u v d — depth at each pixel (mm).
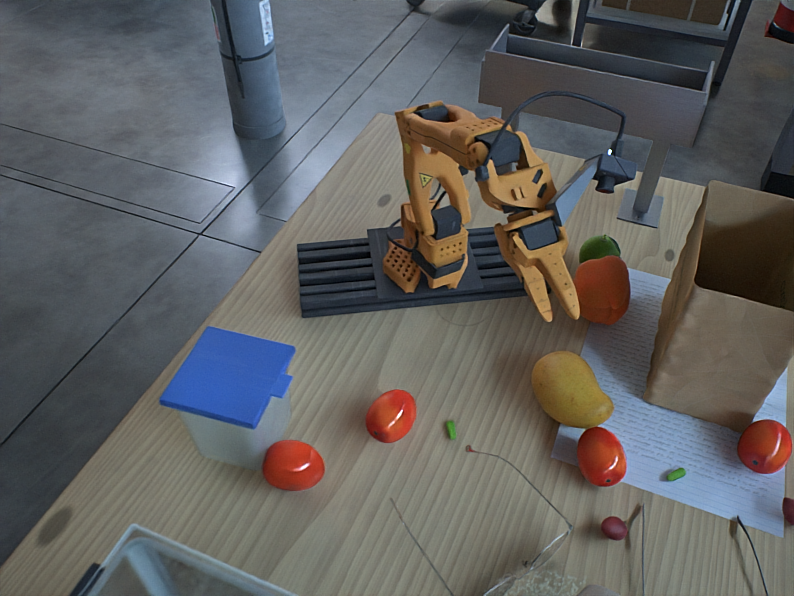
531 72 916
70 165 2560
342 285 896
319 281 911
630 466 747
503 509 712
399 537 691
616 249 926
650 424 785
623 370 839
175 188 2465
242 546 683
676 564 673
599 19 3015
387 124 1223
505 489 728
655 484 733
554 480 736
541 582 660
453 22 3429
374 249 936
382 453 757
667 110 878
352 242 955
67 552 679
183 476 737
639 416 793
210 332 730
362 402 804
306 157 2604
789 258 804
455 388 819
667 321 808
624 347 865
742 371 721
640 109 891
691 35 2912
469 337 875
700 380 752
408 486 730
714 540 690
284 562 672
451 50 3230
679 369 754
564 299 586
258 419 660
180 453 756
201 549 681
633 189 1094
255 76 2504
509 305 915
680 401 786
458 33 3344
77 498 719
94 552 679
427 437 772
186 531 694
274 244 997
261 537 690
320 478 713
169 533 693
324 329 883
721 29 2905
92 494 722
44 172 2529
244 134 2678
